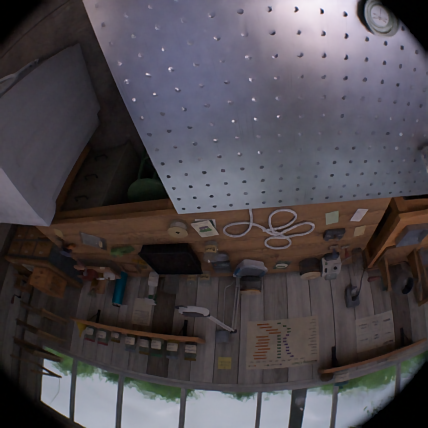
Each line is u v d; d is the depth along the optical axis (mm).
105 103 1393
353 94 419
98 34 347
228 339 1239
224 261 1278
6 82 805
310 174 629
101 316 1488
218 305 1390
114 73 427
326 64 378
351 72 378
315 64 384
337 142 532
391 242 951
